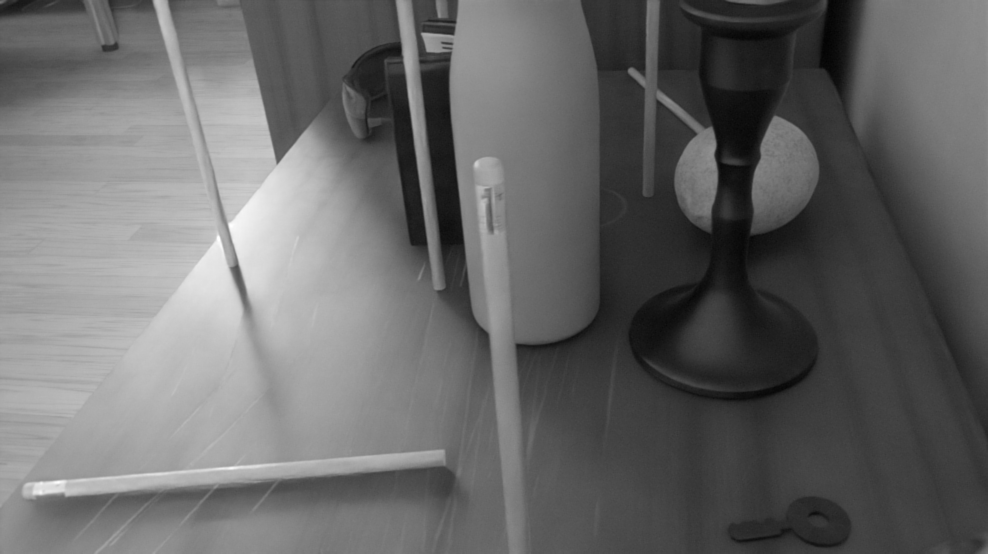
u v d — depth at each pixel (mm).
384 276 536
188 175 1805
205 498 392
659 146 662
